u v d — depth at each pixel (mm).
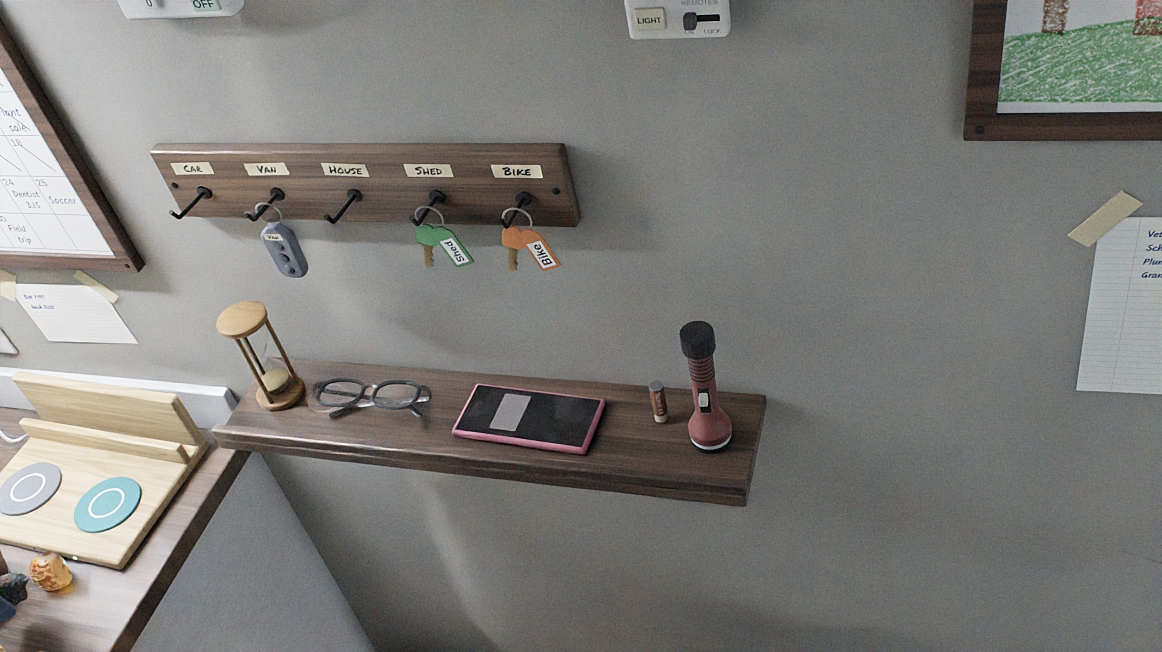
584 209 994
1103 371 954
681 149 916
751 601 1381
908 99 824
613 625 1526
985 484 1103
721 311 1036
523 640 1636
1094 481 1056
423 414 1172
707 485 1013
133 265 1220
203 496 1341
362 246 1115
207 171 1074
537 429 1108
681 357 1097
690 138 905
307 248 1141
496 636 1652
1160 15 717
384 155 992
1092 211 848
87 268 1249
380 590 1653
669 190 950
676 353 1095
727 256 985
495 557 1485
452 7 881
